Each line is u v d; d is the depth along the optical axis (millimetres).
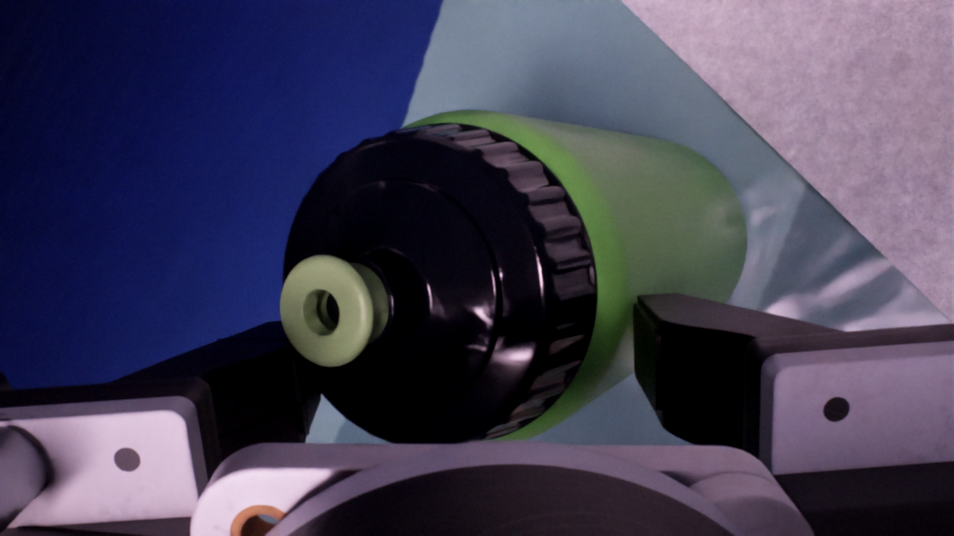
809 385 91
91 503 92
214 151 398
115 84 426
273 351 143
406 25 342
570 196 156
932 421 92
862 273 269
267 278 389
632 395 310
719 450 77
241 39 384
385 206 152
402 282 142
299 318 137
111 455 91
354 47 355
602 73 305
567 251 149
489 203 146
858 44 261
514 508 57
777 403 91
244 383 139
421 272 148
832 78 265
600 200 160
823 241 274
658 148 239
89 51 434
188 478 92
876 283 268
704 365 140
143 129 419
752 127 278
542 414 163
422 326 148
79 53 437
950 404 92
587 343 157
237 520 73
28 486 86
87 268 449
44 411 92
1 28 467
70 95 444
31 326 476
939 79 251
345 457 75
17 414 91
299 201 376
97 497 92
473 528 55
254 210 389
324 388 167
